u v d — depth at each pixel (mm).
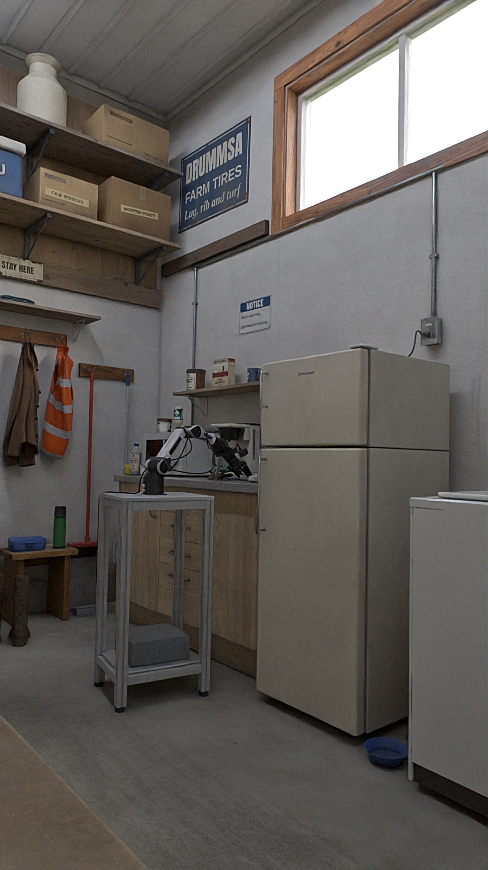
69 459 4100
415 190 2859
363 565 2197
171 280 4499
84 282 4156
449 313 2690
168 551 3337
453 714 1782
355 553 2186
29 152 3929
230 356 3905
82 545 4043
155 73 4128
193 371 3933
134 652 2505
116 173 4238
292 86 3570
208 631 2609
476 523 1752
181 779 1922
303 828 1681
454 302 2673
